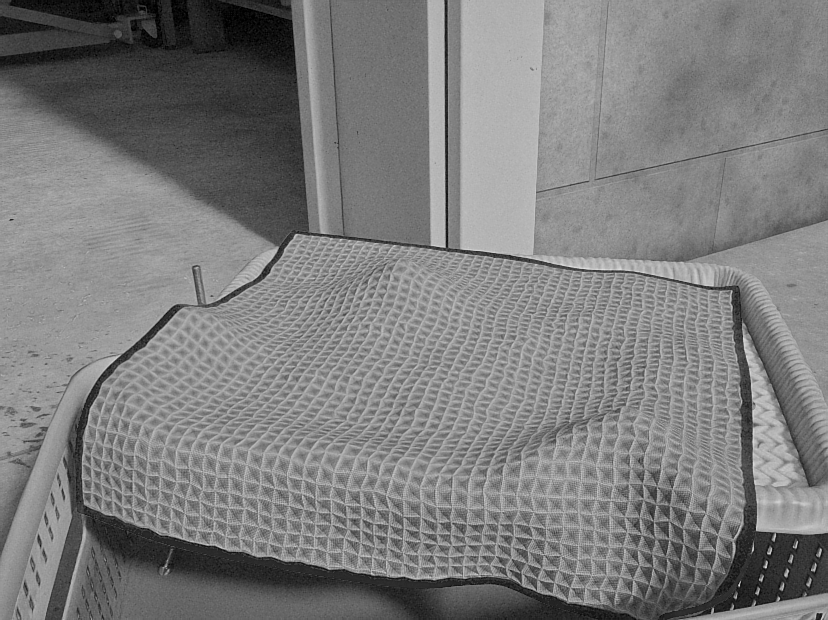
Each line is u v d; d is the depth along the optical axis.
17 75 2.223
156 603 0.542
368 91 0.872
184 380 0.468
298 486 0.408
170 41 2.544
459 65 0.751
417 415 0.452
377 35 0.828
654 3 0.877
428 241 0.838
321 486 0.406
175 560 0.577
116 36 2.468
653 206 0.989
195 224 1.183
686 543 0.366
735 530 0.353
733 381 0.477
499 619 0.527
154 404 0.440
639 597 0.381
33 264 1.064
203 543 0.424
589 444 0.392
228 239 1.129
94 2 3.771
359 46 0.866
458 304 0.552
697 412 0.454
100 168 1.439
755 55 0.981
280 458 0.411
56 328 0.903
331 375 0.487
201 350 0.489
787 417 0.463
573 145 0.893
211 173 1.400
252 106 1.841
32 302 0.963
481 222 0.826
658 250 1.022
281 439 0.421
